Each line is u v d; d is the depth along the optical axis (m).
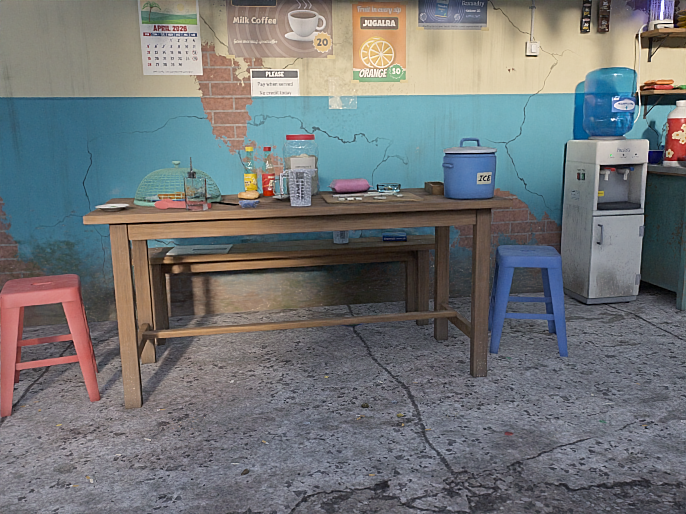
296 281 3.655
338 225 2.411
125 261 2.286
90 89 3.274
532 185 3.803
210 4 3.299
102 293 3.473
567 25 3.660
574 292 3.743
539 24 3.630
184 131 3.390
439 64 3.570
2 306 2.322
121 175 3.375
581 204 3.616
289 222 2.375
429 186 2.742
